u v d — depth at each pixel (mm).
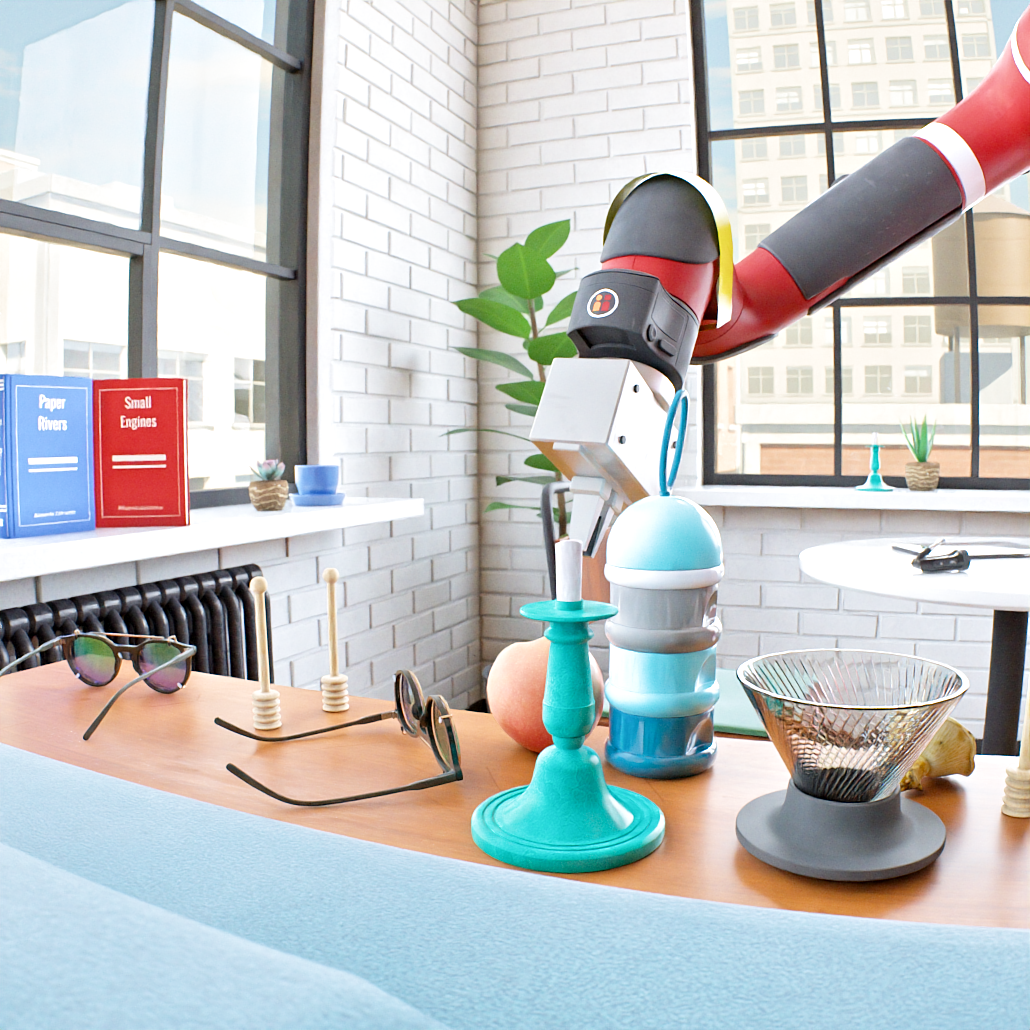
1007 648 1319
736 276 729
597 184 2639
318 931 235
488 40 2738
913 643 2374
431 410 2550
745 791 503
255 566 1680
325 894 258
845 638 2455
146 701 682
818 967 211
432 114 2492
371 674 2288
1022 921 327
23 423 1181
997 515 2263
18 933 147
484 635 2882
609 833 429
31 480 1197
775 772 531
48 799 317
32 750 551
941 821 412
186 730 614
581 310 618
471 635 2822
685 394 537
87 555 1164
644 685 527
